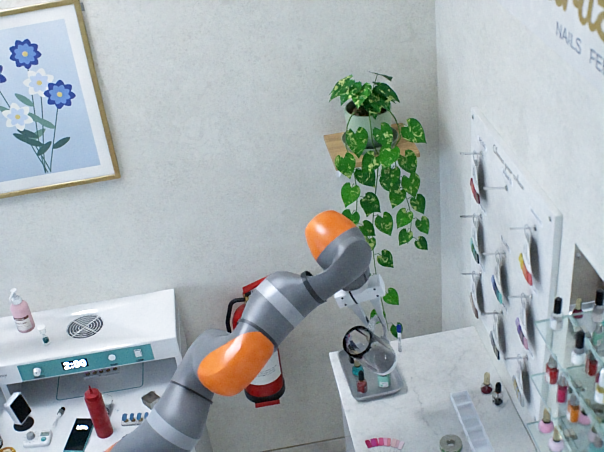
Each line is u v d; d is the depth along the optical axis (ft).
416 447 7.583
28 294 9.394
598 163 5.184
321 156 9.011
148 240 9.249
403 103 8.820
